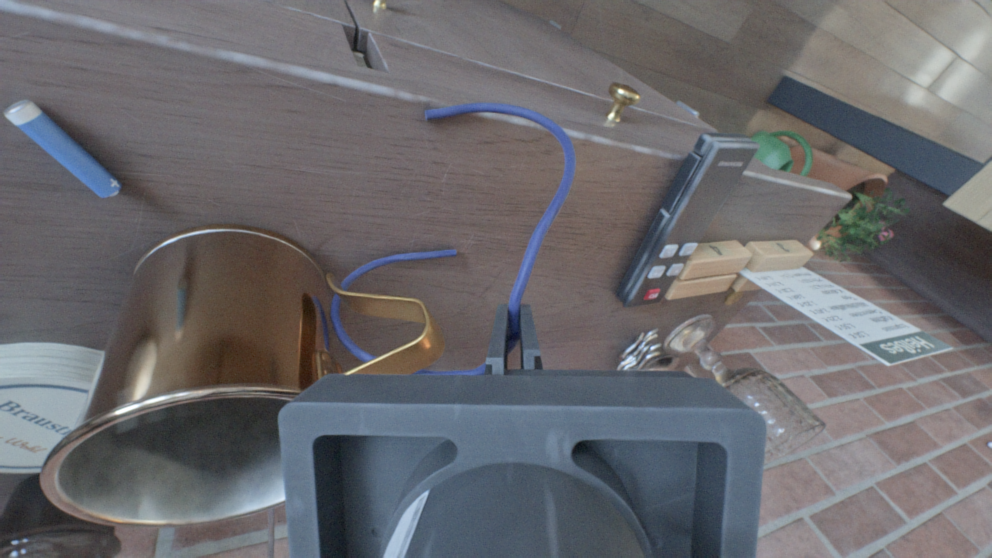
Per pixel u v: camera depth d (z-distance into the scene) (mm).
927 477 882
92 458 188
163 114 191
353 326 327
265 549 425
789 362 1046
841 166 1546
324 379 102
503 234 313
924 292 1833
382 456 104
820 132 1692
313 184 237
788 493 717
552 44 667
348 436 103
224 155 211
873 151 1207
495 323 152
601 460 98
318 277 262
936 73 1684
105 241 220
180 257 212
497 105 232
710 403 86
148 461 217
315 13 335
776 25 1274
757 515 86
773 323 1182
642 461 100
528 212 307
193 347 172
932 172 1099
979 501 879
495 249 321
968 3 1479
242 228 236
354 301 230
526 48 553
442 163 255
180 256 213
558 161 284
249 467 243
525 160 274
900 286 1858
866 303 420
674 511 101
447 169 259
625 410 84
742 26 1237
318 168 232
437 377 103
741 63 1327
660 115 518
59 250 216
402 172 251
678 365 610
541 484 80
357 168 239
